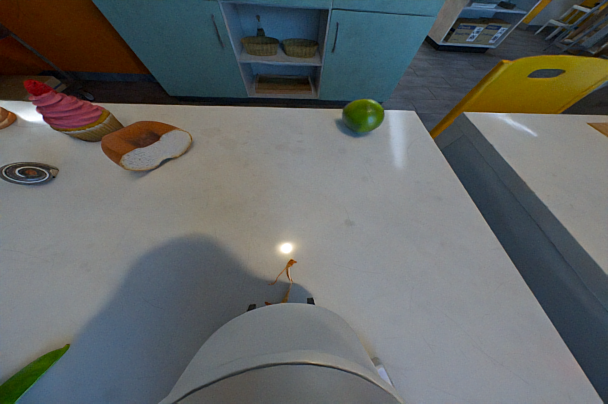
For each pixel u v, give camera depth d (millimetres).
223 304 149
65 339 131
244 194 207
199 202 198
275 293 155
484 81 471
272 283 158
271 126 276
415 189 227
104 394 118
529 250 249
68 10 1093
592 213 225
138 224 180
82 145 231
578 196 239
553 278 226
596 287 191
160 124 202
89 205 188
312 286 160
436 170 248
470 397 128
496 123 320
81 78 1498
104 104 278
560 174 260
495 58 2395
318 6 875
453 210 214
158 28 930
